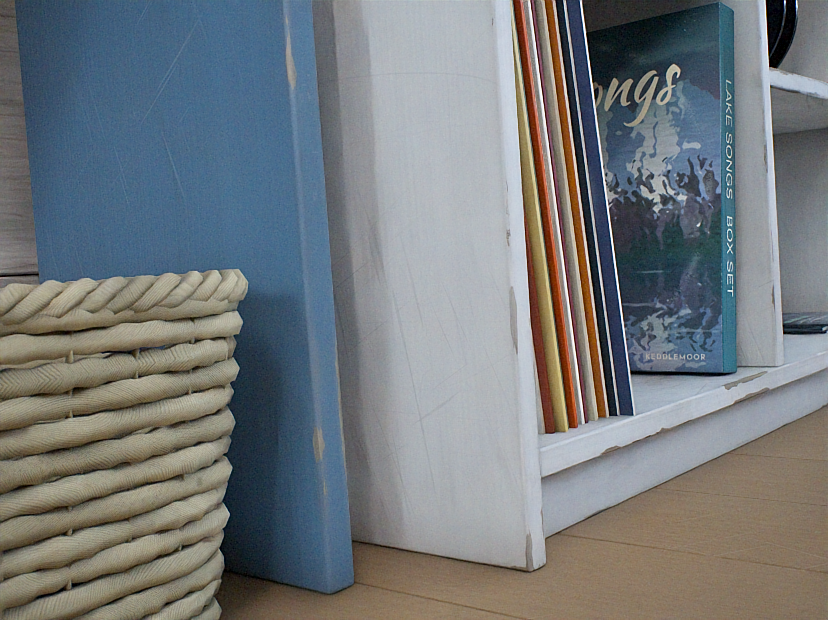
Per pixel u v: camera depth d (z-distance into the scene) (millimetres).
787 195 1330
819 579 539
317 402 563
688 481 781
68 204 710
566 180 656
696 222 870
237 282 505
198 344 478
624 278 914
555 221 649
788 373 906
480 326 592
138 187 654
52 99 713
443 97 596
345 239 658
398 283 631
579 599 535
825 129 1292
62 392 416
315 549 572
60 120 708
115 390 438
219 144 597
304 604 558
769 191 880
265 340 585
